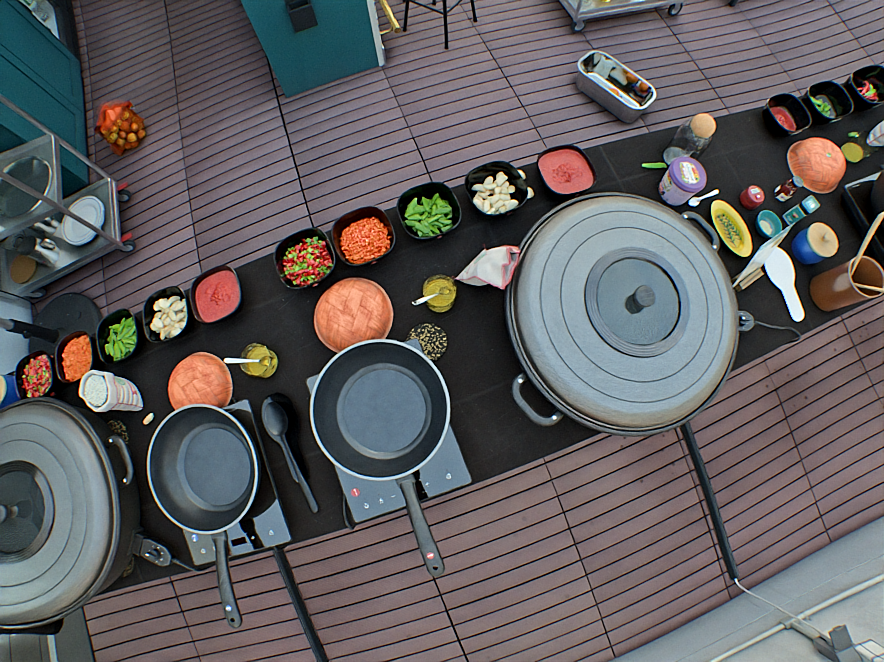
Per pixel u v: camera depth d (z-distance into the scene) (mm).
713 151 1214
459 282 1146
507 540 1720
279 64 1918
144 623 1659
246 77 2206
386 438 1009
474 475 1053
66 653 1634
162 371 1120
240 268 1170
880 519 1662
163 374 1119
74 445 915
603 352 929
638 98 2070
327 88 2162
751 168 1201
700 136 1042
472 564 1705
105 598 1707
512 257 1006
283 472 1064
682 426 1782
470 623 1654
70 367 1076
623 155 1211
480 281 1074
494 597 1674
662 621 1624
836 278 1011
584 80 2021
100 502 894
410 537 1732
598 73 2129
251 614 1672
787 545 1659
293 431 1073
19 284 1825
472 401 1087
